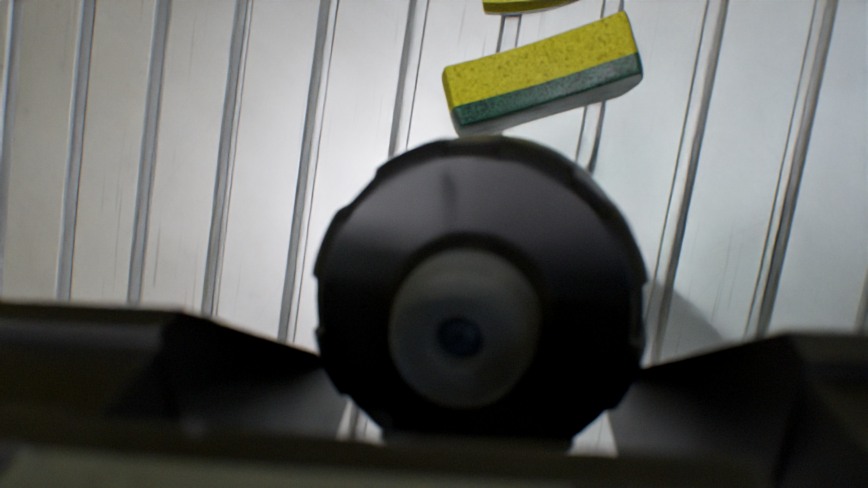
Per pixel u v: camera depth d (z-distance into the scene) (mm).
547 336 113
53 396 58
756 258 321
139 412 62
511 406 118
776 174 316
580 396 116
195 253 378
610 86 272
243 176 368
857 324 326
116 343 65
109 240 388
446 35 339
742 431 71
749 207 319
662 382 104
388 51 346
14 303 70
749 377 70
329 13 362
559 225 114
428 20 340
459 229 116
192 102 369
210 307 389
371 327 122
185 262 379
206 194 373
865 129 306
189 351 71
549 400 117
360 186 355
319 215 361
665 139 324
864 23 302
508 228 115
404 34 343
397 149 362
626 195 330
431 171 118
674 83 321
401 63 345
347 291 123
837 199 311
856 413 53
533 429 119
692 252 326
